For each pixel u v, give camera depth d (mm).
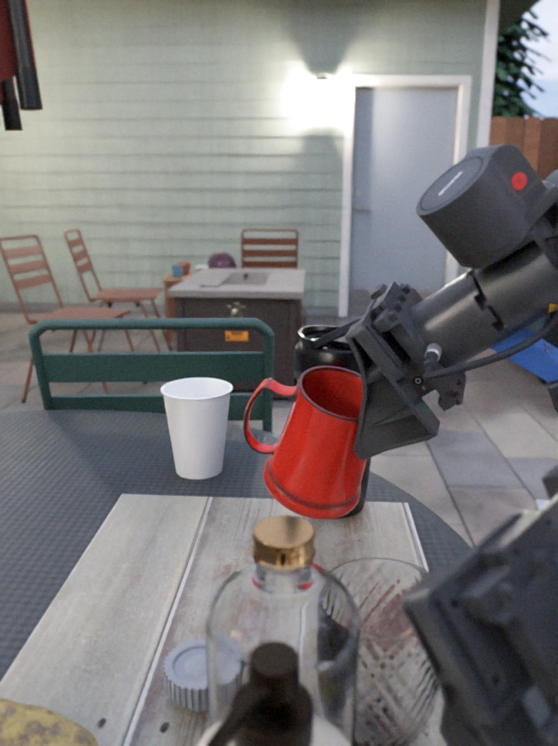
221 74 5359
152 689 437
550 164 5406
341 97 5355
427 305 458
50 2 5274
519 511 2192
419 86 5353
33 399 3394
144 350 4521
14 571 581
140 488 753
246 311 3276
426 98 5391
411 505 715
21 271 3291
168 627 503
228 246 5754
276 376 3362
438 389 456
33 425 961
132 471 800
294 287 3334
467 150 5414
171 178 5619
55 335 5006
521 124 5332
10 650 477
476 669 210
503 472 2511
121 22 5288
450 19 5143
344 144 5450
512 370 4045
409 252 5752
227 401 771
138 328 987
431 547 628
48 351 4475
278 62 5306
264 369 1041
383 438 492
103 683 442
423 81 5277
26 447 875
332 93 5352
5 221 5799
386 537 641
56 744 354
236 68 5342
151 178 5628
